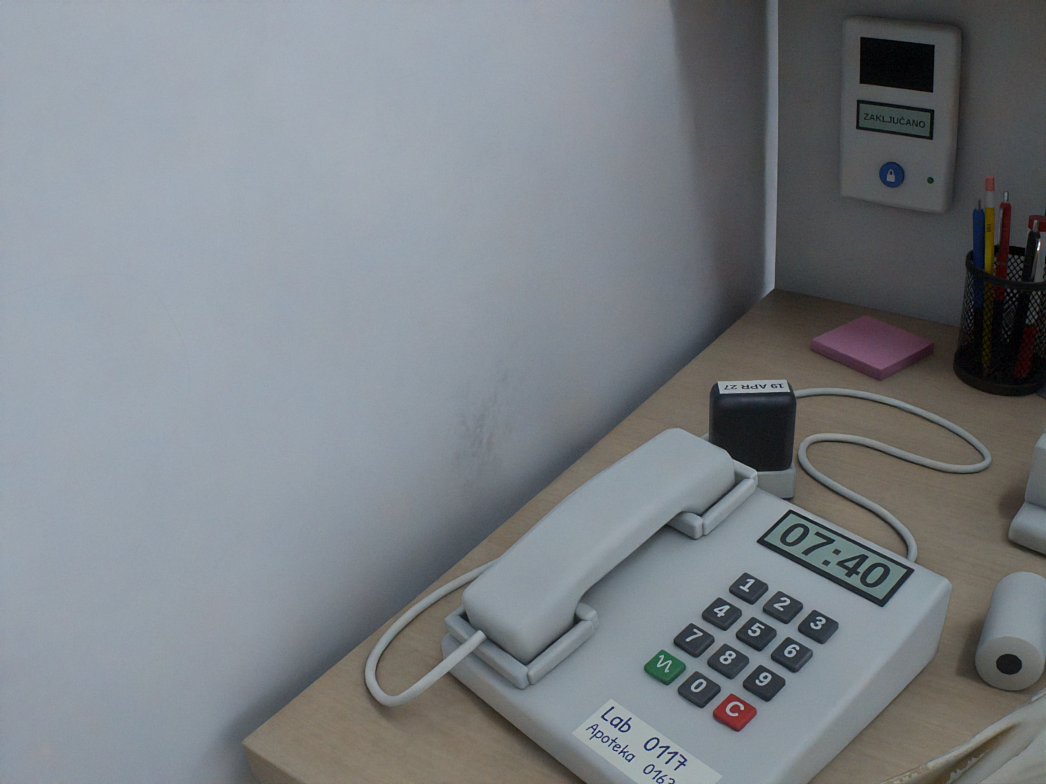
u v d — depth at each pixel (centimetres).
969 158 78.5
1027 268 69.2
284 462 50.4
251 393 47.6
